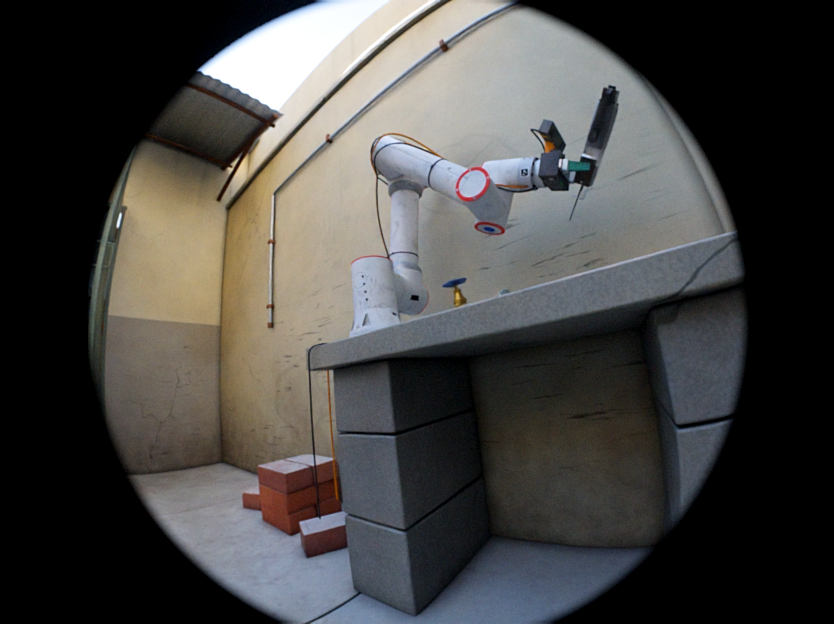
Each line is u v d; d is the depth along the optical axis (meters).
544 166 0.605
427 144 1.148
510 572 0.634
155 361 1.931
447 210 1.054
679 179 0.623
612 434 0.675
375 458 0.623
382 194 1.279
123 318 1.798
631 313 0.403
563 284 0.392
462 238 1.002
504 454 0.837
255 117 1.937
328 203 1.537
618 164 0.719
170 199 2.202
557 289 0.397
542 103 0.864
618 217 0.714
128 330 1.815
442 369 0.799
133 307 1.869
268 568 0.717
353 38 1.940
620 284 0.349
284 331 1.677
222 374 2.257
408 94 1.254
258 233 2.078
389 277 0.750
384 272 0.742
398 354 0.583
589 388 0.721
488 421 0.879
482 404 0.896
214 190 2.543
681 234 0.620
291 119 2.360
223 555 0.765
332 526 0.848
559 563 0.629
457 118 1.068
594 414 0.706
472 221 0.985
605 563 0.576
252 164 2.803
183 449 1.946
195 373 2.147
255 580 0.647
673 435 0.349
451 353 0.709
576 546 0.685
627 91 0.701
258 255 2.028
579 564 0.604
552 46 0.848
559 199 0.813
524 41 0.915
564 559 0.641
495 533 0.820
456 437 0.781
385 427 0.614
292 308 1.647
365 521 0.628
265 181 2.132
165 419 1.899
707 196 0.579
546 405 0.782
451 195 0.666
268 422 1.703
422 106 1.190
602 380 0.705
